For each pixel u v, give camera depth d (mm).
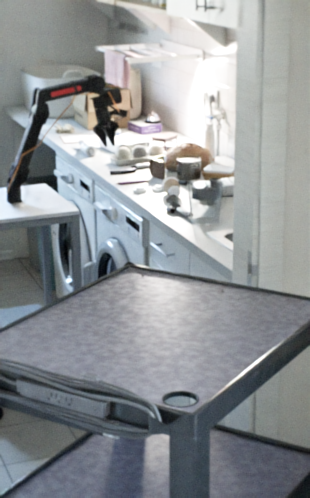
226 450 2465
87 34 5857
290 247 2715
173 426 1805
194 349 2071
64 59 5852
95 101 4064
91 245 4535
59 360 2025
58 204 4037
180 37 4853
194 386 1905
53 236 5307
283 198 2651
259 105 2563
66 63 5863
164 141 4566
